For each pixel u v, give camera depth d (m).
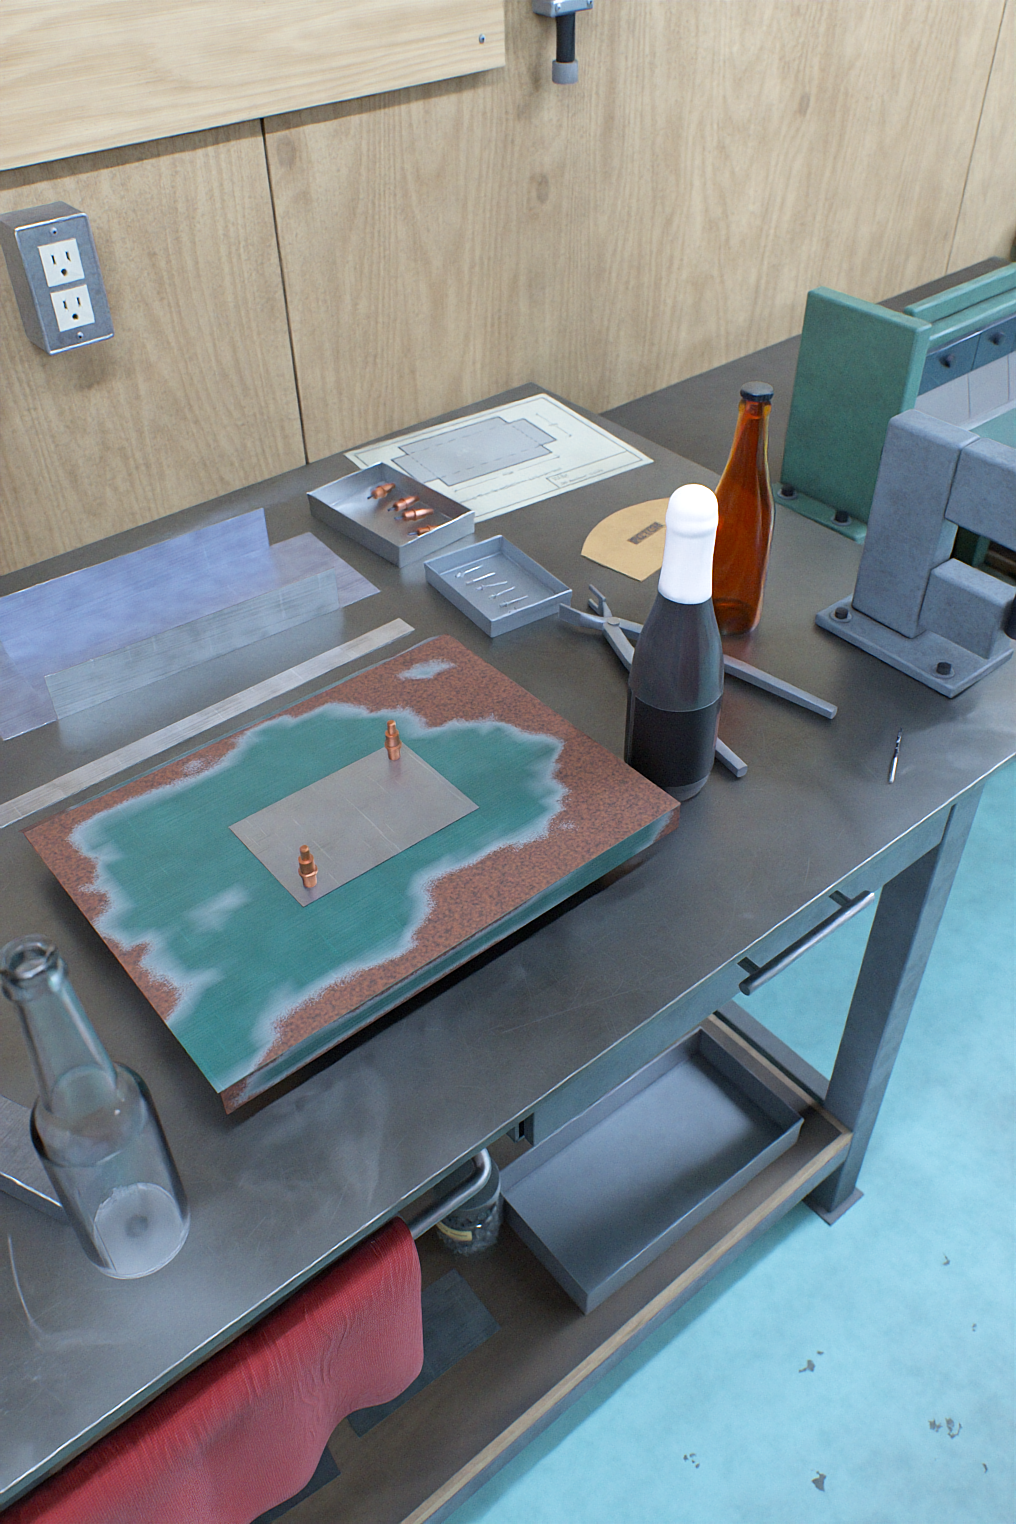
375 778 0.916
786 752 1.003
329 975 0.778
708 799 0.962
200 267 1.198
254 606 1.111
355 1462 1.235
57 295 1.074
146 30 1.042
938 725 1.026
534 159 1.385
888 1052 1.419
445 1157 0.731
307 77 1.151
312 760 0.935
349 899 0.827
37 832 0.881
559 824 0.879
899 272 1.935
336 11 1.137
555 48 1.330
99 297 1.100
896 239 1.887
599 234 1.502
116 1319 0.662
